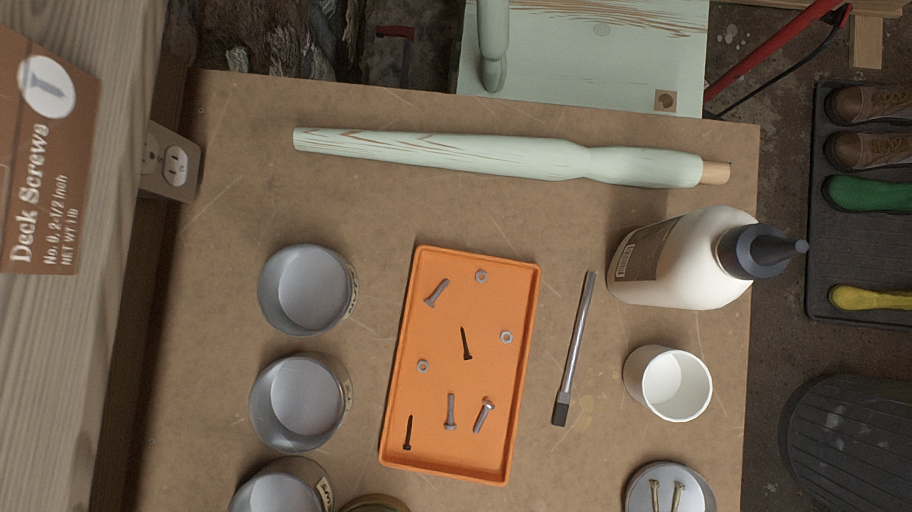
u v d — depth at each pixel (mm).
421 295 428
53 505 231
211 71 449
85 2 251
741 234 251
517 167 409
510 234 436
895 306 1240
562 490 419
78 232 238
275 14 777
